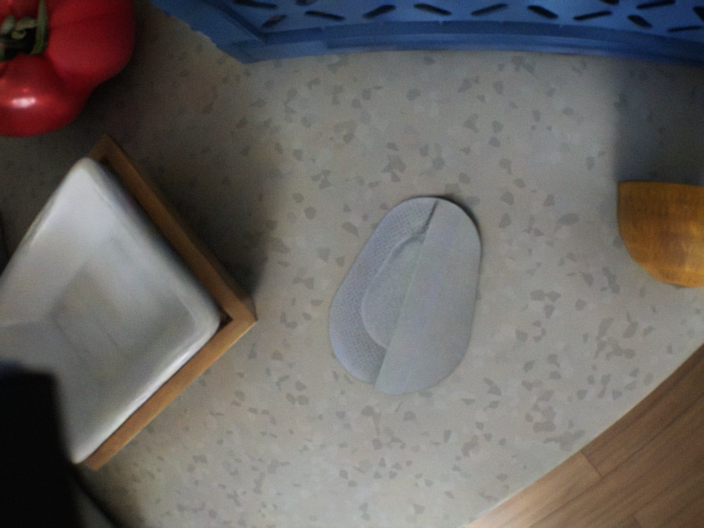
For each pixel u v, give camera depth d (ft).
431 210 0.626
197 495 0.759
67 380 0.678
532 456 0.632
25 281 0.625
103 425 0.588
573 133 0.578
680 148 0.545
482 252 0.620
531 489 3.573
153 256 0.538
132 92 0.703
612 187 0.574
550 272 0.604
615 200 0.575
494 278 0.621
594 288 0.593
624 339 0.589
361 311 0.660
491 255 0.618
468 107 0.604
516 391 0.629
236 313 0.572
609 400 0.601
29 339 0.672
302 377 0.691
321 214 0.660
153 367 0.563
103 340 0.676
